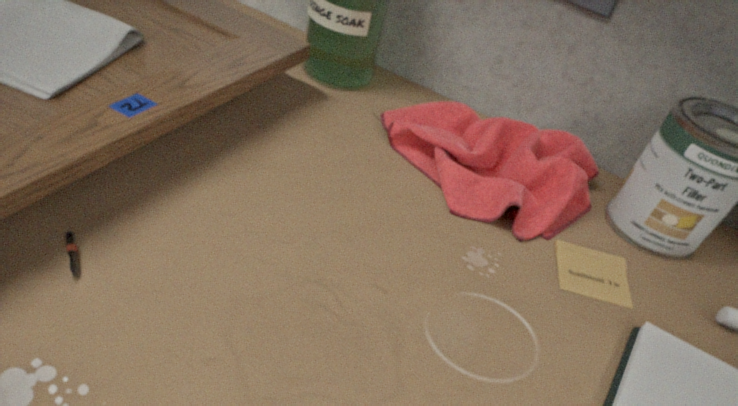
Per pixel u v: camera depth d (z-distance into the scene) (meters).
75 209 0.467
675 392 0.455
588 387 0.459
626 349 0.492
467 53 0.693
